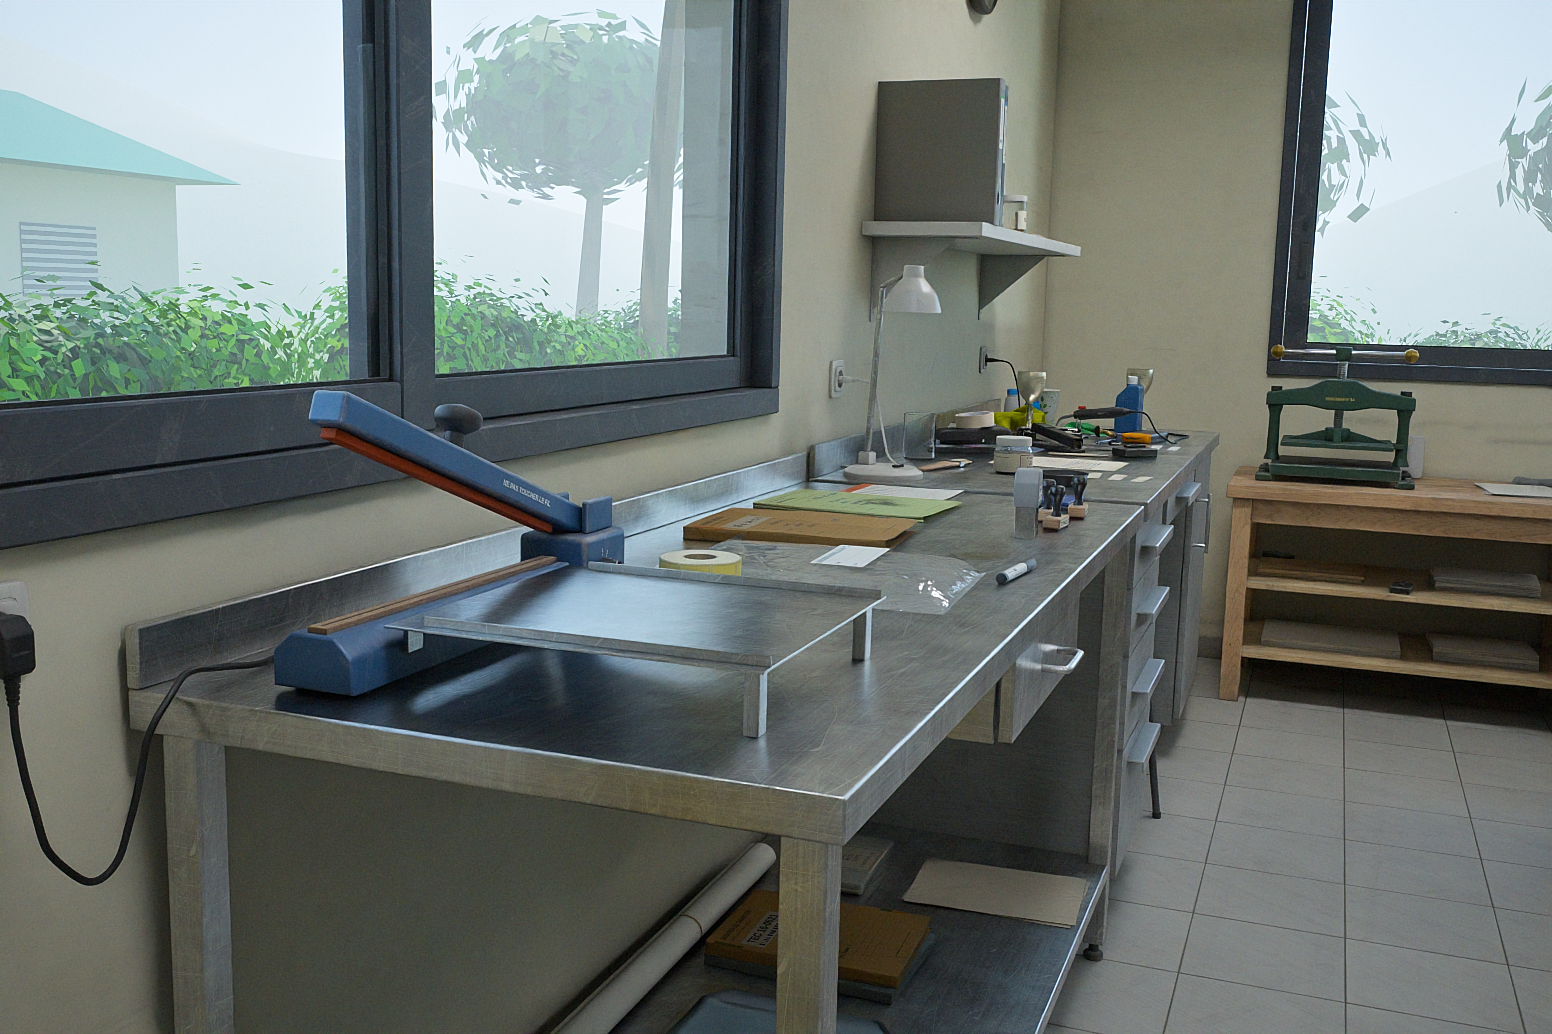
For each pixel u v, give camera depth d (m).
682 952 2.339
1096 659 2.901
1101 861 2.818
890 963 2.288
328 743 1.264
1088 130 5.276
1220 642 5.334
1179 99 5.151
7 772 1.236
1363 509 4.572
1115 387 5.360
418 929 1.837
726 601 1.486
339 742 1.260
